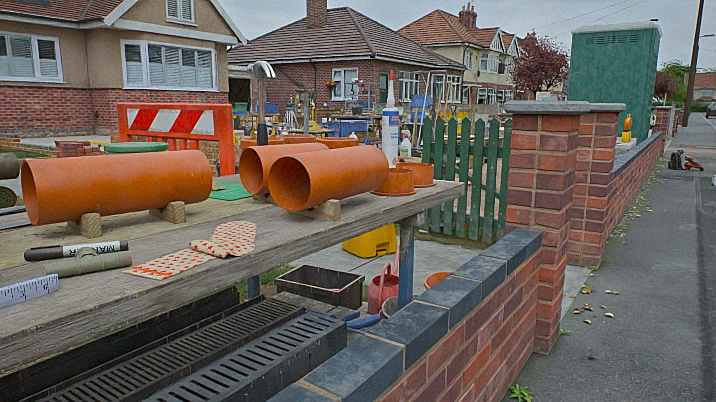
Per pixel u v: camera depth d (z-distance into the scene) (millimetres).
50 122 13099
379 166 1097
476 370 1407
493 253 1611
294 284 2289
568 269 3056
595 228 3038
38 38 12638
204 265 692
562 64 19597
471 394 1393
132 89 13746
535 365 1923
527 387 1766
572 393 1738
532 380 1818
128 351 1202
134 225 912
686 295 2653
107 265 660
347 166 993
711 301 2574
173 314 1312
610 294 2657
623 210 4662
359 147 1094
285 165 970
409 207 1169
